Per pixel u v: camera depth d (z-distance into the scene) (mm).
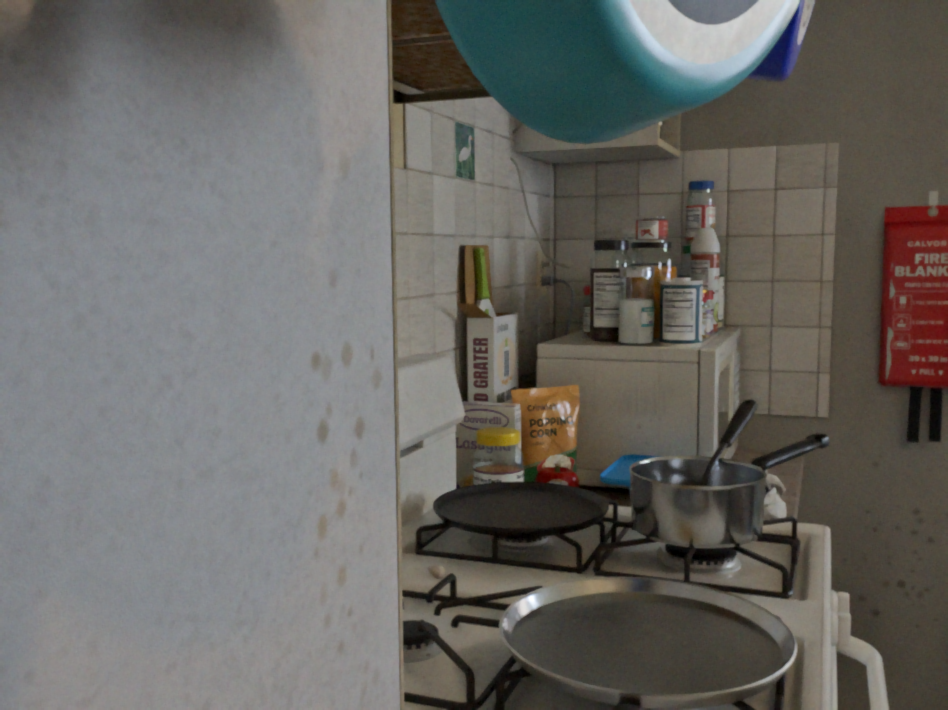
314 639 624
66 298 412
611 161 2353
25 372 393
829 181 2176
